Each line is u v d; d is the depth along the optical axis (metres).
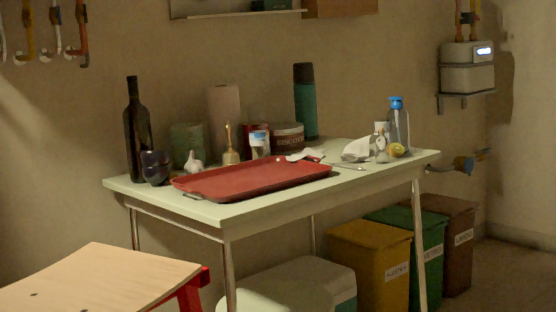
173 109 1.960
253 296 1.665
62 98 1.725
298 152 1.982
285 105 2.255
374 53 2.530
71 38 1.723
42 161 1.707
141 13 1.853
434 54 2.787
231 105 1.899
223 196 1.460
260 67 2.164
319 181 1.616
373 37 2.516
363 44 2.483
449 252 2.522
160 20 1.896
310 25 2.291
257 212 1.427
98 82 1.789
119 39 1.817
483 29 3.021
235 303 1.474
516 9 2.877
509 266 2.838
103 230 1.848
